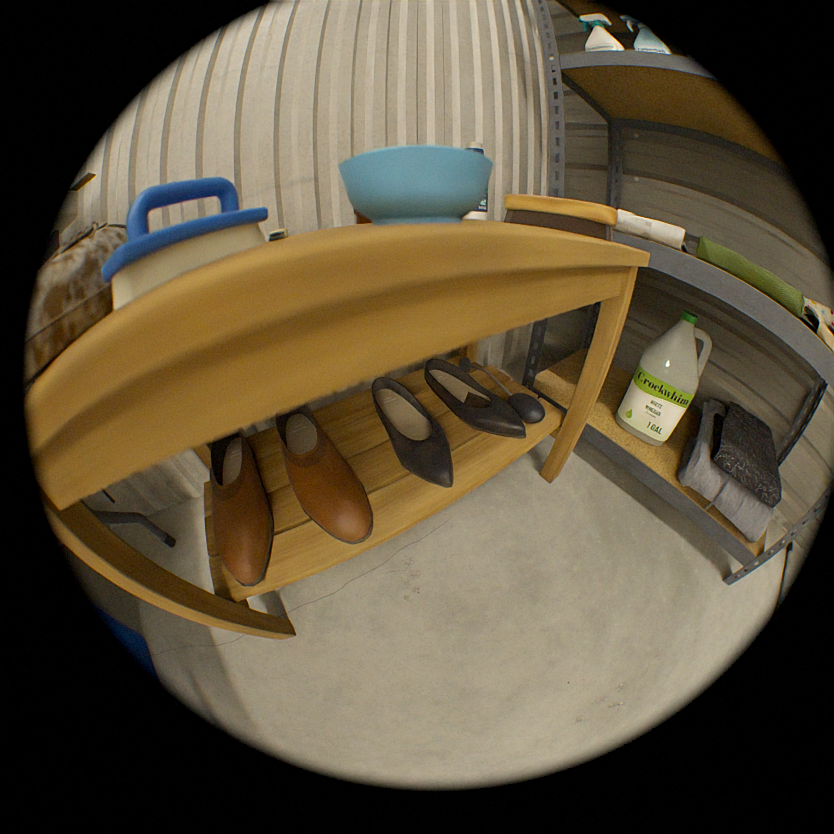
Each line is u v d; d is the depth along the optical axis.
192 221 0.098
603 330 0.329
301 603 0.308
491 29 0.213
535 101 0.413
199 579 0.277
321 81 0.213
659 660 0.134
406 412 0.474
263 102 0.183
